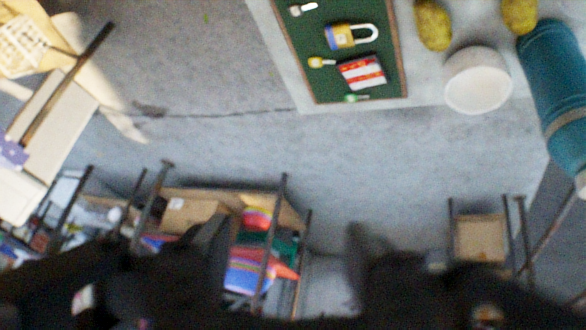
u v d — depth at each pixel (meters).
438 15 0.525
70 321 0.059
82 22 1.516
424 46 0.624
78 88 1.871
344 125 1.756
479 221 2.049
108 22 1.485
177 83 1.726
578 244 2.579
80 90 1.878
